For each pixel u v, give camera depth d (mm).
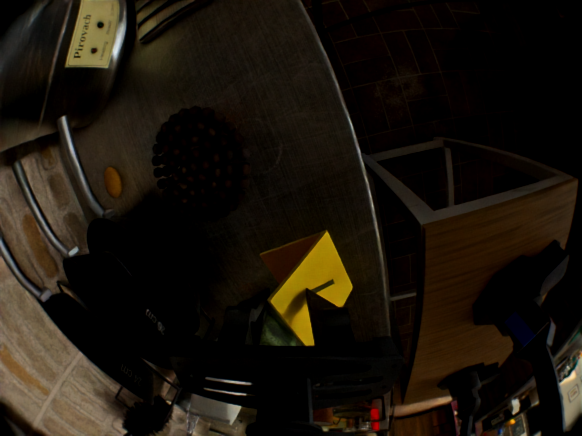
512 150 761
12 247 145
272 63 175
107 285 175
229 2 140
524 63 380
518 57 398
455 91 739
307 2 670
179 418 394
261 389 91
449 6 473
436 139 838
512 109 647
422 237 288
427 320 351
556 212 183
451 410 2464
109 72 168
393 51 731
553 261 191
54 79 89
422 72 746
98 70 147
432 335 372
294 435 61
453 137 859
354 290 288
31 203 126
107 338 156
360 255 259
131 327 317
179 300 349
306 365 97
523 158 315
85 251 342
